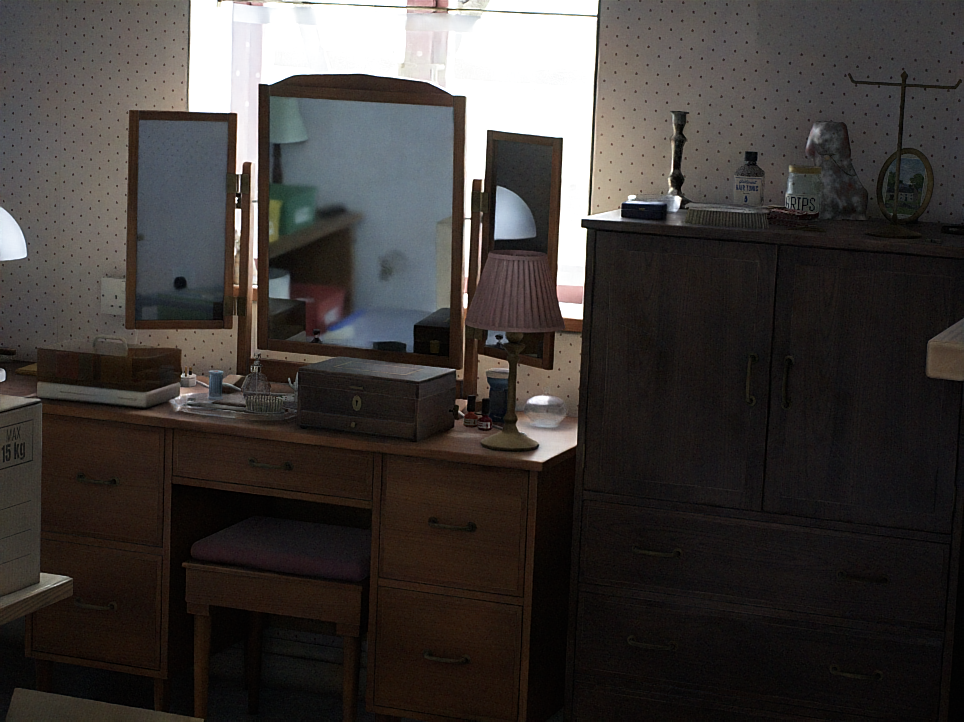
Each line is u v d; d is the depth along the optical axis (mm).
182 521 5105
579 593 4774
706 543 4660
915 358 4460
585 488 4740
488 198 5101
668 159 5092
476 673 4836
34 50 5629
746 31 4993
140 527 5082
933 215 4899
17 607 3400
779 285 4539
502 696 4821
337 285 5300
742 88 5012
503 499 4763
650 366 4655
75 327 5687
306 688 5564
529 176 4999
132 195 5268
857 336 4496
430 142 5154
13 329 5752
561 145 4916
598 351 4692
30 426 3430
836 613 4583
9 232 5328
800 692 4629
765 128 5005
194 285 5347
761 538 4618
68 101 5613
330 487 4902
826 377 4528
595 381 4702
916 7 4856
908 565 4517
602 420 4708
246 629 5452
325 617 4957
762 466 4599
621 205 4692
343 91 5203
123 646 5137
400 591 4876
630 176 5128
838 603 4578
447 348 5229
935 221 4899
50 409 5110
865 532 4542
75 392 5127
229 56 5662
